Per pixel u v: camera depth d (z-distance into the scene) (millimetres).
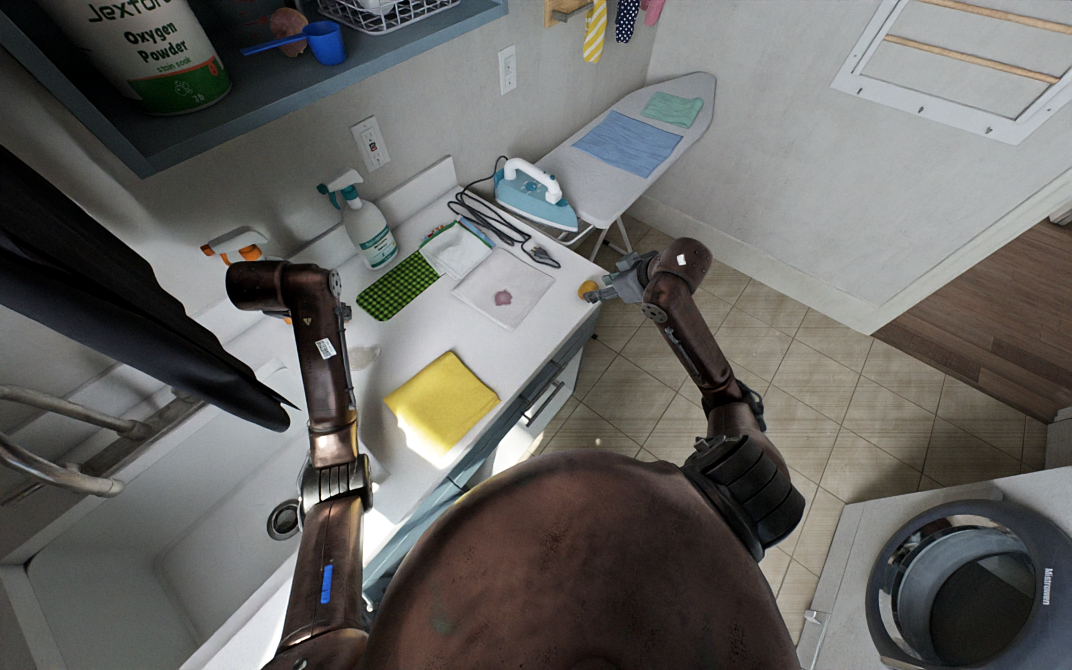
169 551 889
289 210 828
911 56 1238
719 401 720
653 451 1634
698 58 1625
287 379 905
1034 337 1967
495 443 996
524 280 965
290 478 978
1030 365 1878
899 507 1246
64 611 653
